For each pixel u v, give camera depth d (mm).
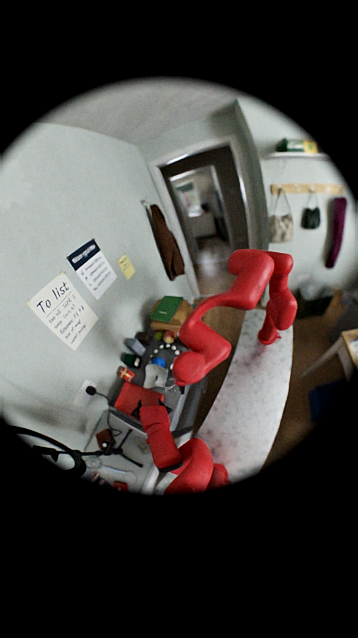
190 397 679
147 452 296
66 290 488
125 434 391
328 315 894
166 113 524
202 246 3894
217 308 1862
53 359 384
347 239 545
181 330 310
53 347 398
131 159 906
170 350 753
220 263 2791
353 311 434
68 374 424
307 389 564
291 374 762
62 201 446
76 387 437
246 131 546
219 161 1587
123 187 833
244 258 325
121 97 275
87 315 574
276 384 415
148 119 562
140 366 721
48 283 416
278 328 437
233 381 539
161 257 1309
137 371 697
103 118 403
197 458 144
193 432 737
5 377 193
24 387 241
